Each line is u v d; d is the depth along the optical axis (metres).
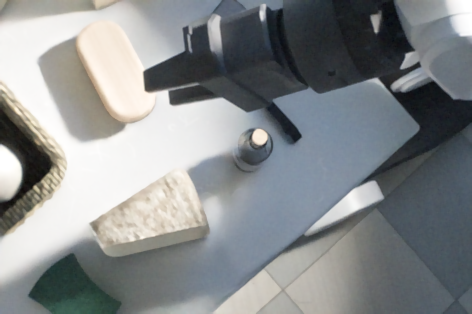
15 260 0.859
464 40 0.529
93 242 0.874
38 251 0.864
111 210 0.761
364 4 0.546
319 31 0.572
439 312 1.834
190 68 0.600
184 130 0.915
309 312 1.799
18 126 0.870
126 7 0.941
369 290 1.827
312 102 0.942
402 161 1.800
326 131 0.936
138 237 0.759
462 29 0.528
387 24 0.565
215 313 1.773
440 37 0.535
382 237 1.859
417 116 1.756
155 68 0.650
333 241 1.843
